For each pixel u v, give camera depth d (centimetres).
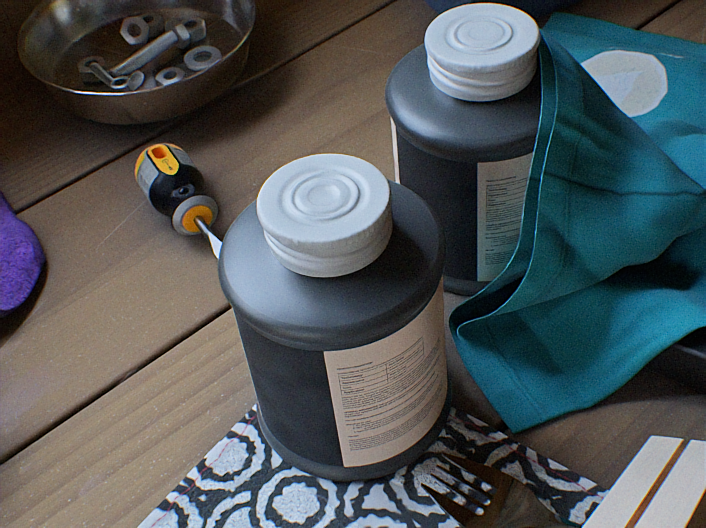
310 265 35.3
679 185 44.7
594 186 43.9
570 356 45.1
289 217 35.3
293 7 69.8
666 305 43.5
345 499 41.3
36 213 56.6
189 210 52.1
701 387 43.7
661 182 44.6
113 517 42.3
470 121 42.6
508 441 42.5
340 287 35.6
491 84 42.2
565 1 66.2
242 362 47.5
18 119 63.1
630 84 59.0
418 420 40.7
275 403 39.7
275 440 42.6
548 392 44.4
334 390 37.3
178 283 51.7
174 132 60.8
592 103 44.0
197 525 41.1
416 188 46.0
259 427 44.2
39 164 59.7
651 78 58.9
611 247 43.7
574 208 43.2
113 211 56.1
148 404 46.3
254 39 67.4
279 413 40.1
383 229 35.8
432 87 44.4
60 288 52.2
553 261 42.7
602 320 44.6
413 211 38.3
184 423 45.3
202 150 59.4
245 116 61.4
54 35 65.3
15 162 60.1
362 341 35.5
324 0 70.1
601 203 43.9
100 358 48.5
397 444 40.8
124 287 51.8
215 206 53.1
